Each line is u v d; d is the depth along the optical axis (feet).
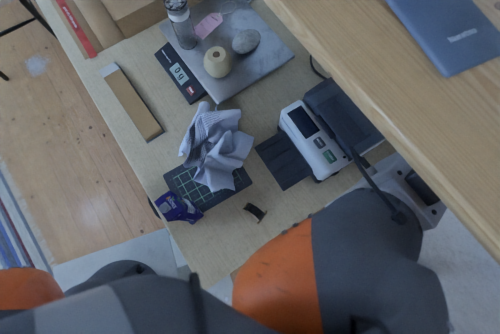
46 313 0.415
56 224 4.939
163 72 2.454
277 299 0.683
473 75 0.791
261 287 0.721
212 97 2.228
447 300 3.116
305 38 0.871
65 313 0.411
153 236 2.569
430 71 0.797
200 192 2.129
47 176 5.200
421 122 0.752
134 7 2.388
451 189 0.702
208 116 2.000
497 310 2.436
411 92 0.779
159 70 2.460
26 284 1.234
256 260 0.807
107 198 5.059
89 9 2.664
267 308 0.688
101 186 5.126
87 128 5.471
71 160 5.284
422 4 0.832
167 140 2.266
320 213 0.923
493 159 0.719
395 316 0.537
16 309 1.091
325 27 0.848
